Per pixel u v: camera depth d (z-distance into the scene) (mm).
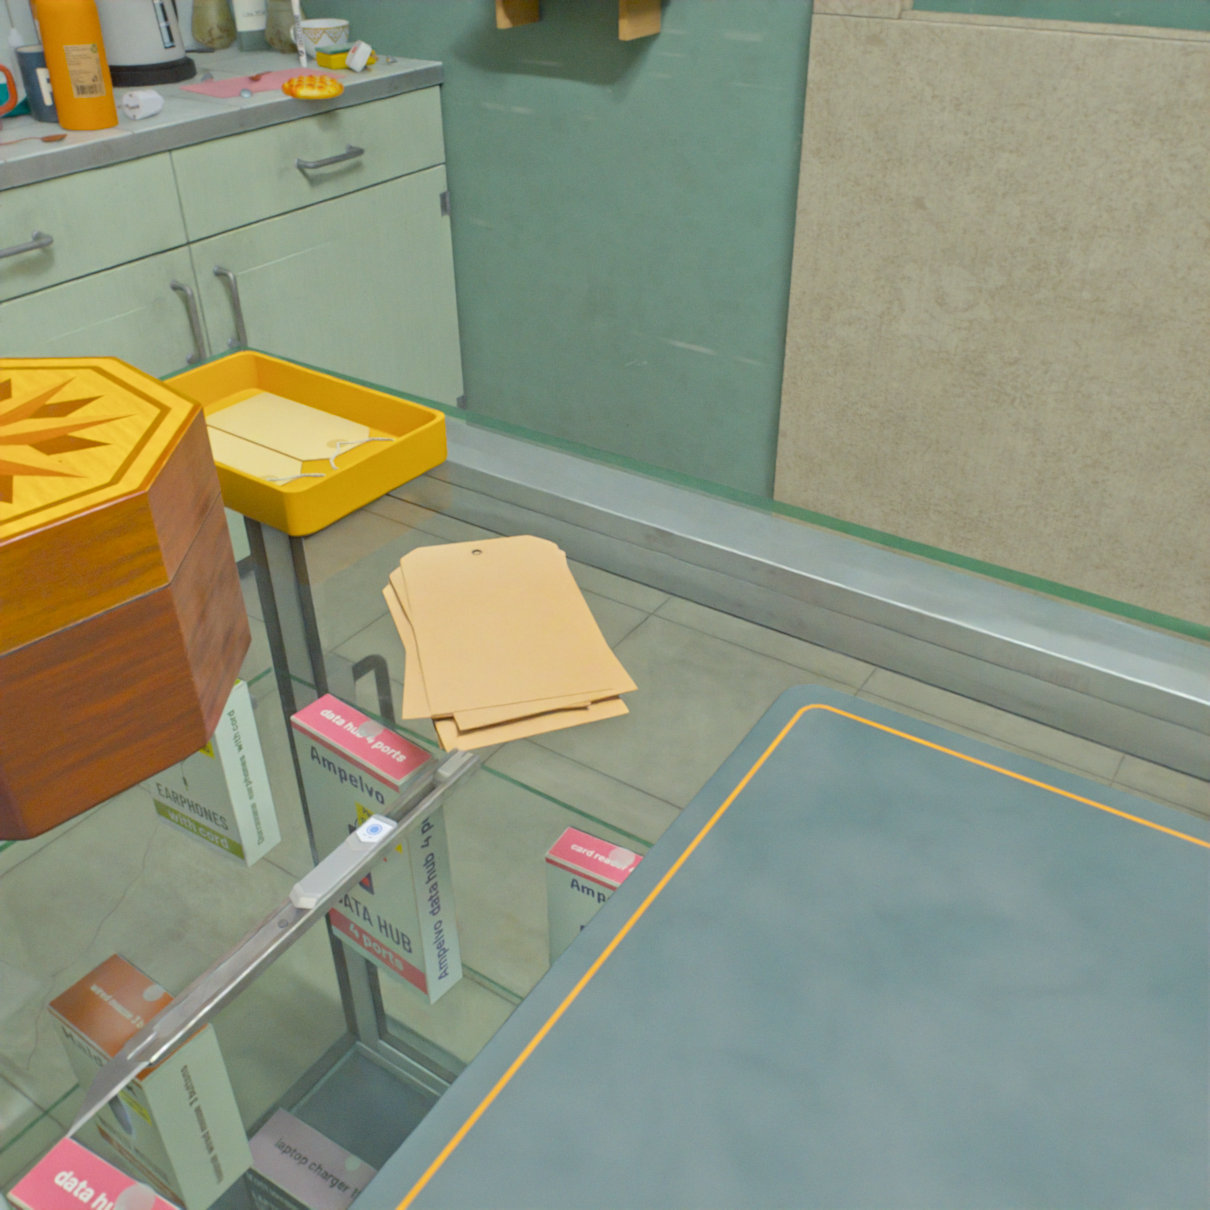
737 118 1879
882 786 380
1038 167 1617
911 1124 281
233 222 1877
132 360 1795
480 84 2123
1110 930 330
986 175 1660
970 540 1943
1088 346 1691
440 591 471
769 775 384
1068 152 1587
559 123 2068
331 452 581
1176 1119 282
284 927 329
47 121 1720
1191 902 338
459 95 2160
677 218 2025
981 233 1702
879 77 1680
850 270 1841
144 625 364
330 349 2133
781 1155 275
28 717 347
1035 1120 282
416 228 2222
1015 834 361
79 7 1600
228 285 1906
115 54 1938
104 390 407
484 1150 277
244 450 584
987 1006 309
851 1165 273
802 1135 279
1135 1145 276
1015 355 1757
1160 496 1734
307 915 332
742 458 2184
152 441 373
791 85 1805
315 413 620
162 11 1947
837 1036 302
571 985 316
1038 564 1895
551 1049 299
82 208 1657
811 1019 306
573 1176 271
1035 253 1672
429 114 2165
